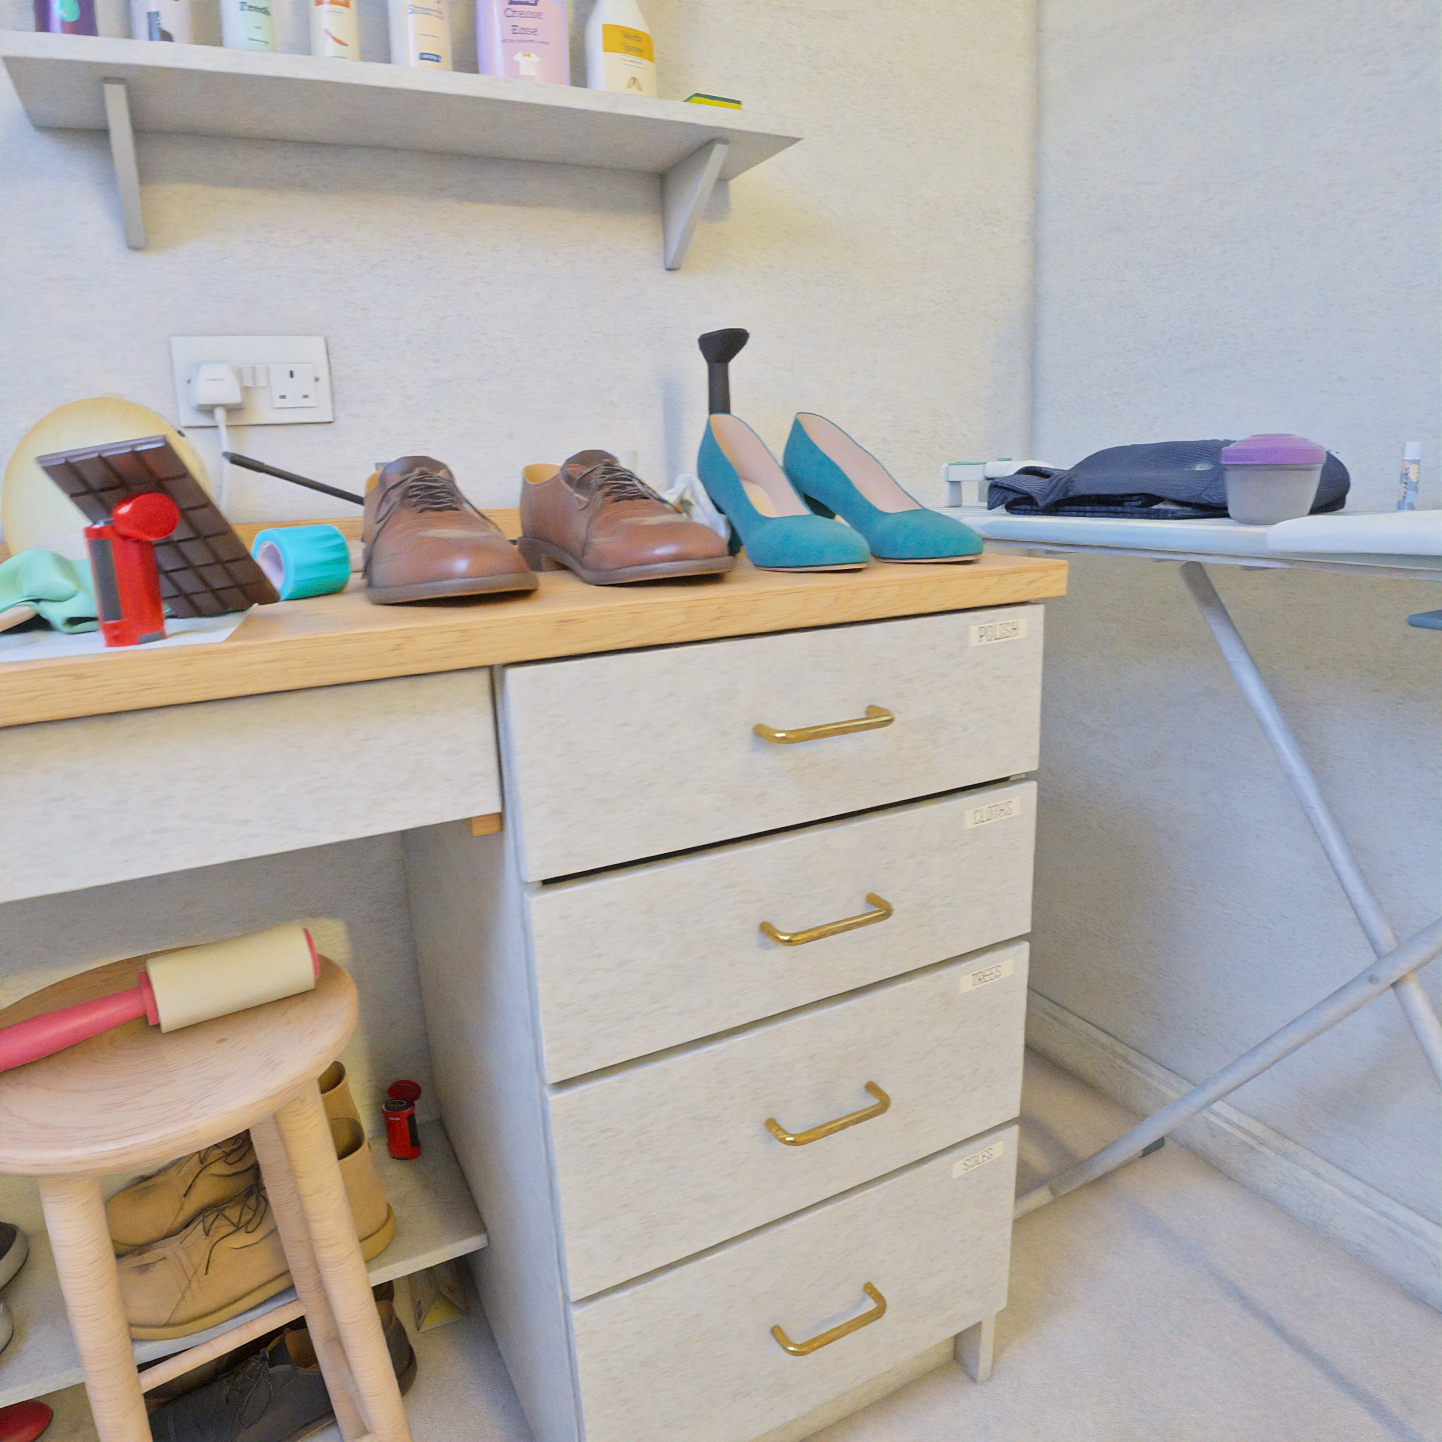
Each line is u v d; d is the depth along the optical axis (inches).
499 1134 33.49
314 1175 26.54
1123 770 54.79
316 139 37.04
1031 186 53.77
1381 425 39.68
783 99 46.09
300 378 38.74
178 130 34.88
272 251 37.64
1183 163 45.68
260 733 22.10
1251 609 46.38
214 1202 39.25
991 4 50.29
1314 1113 46.79
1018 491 40.45
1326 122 39.43
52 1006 27.75
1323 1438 36.14
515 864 25.63
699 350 46.72
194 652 20.44
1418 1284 42.23
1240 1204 49.01
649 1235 29.20
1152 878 53.99
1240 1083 41.26
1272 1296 43.15
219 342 37.24
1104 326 51.39
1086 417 53.43
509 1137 31.95
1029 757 32.55
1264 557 29.72
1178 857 52.24
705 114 37.79
